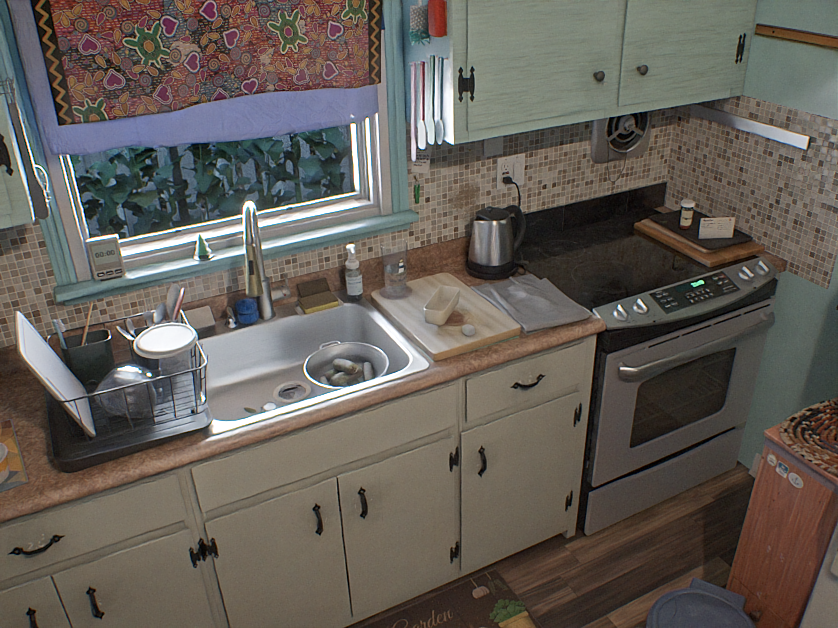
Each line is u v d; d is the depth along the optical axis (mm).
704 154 2814
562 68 2181
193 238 2244
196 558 1935
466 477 2293
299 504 2023
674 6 2275
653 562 2604
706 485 2935
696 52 2396
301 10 1961
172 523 1854
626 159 2876
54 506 1694
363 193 2536
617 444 2525
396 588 2366
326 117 2133
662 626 1923
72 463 1698
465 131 2132
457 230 2646
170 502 1824
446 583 2552
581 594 2493
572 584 2532
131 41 1796
